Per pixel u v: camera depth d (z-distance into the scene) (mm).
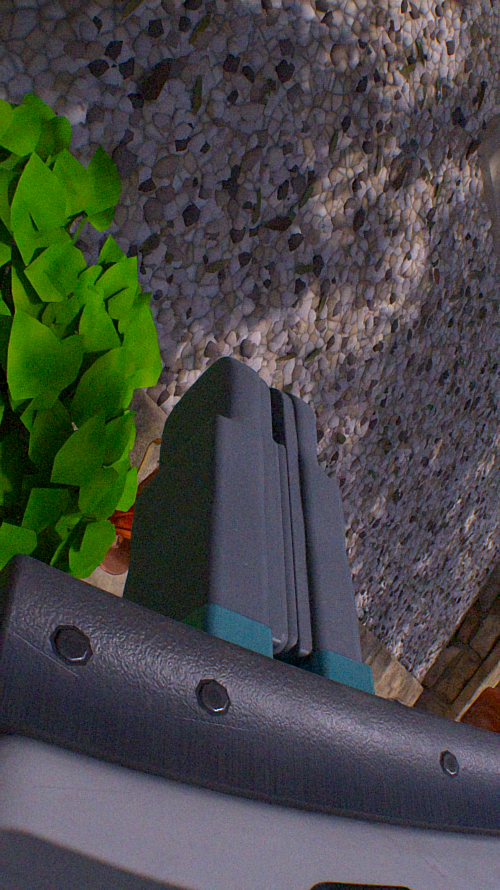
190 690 74
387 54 742
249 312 765
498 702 2160
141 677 71
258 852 63
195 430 144
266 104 641
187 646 78
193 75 562
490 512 1940
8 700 59
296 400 154
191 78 563
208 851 60
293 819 70
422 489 1407
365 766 83
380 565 1405
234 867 60
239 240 706
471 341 1293
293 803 73
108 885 51
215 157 629
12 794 52
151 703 69
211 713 73
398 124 825
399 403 1158
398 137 838
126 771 63
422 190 932
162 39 519
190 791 66
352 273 890
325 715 84
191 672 75
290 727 79
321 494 135
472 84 907
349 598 120
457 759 95
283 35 614
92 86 494
